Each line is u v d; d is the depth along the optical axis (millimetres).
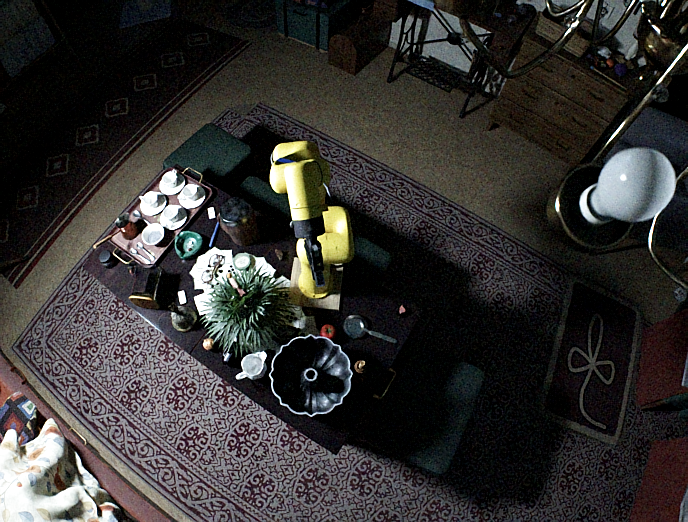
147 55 2891
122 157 2444
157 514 1432
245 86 2769
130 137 2518
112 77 2771
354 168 2501
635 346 2119
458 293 2198
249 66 2867
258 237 1576
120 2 3259
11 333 1907
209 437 1800
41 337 1914
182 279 1497
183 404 1854
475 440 1874
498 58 2193
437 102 2819
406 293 2178
